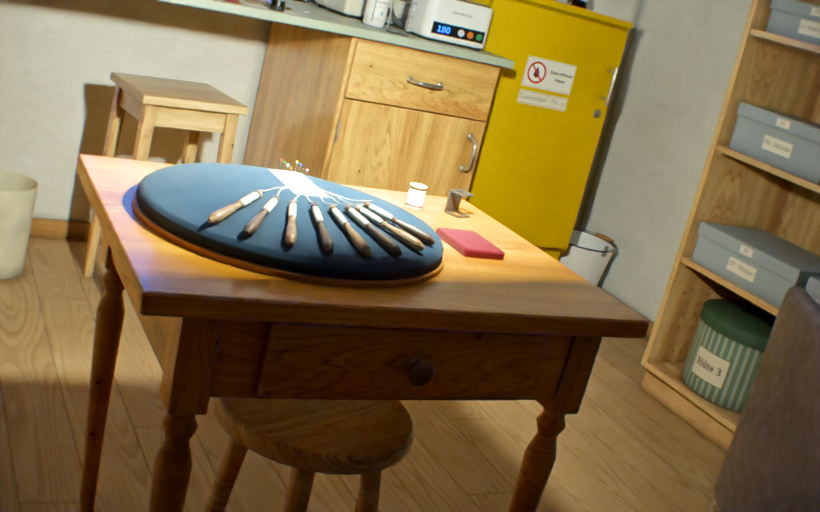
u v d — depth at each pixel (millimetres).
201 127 2597
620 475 2438
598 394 2939
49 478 1808
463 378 1232
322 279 1137
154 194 1220
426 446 2347
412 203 1596
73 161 3033
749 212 2999
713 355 2809
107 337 1493
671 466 2558
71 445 1943
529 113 3172
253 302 1043
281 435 1291
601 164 3938
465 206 1719
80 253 3007
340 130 2625
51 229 3065
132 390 2243
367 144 2676
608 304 1349
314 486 2044
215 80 3147
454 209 1654
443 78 2704
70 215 3092
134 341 2500
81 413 2078
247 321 1083
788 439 1453
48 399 2095
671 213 3559
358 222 1244
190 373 1068
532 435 2549
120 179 1357
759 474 1538
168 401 1072
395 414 1439
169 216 1166
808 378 1445
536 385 1311
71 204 3080
